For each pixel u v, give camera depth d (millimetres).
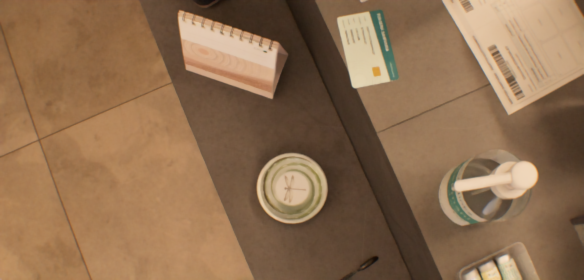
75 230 1685
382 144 777
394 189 819
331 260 962
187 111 1000
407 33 800
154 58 1761
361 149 933
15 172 1711
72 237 1682
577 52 794
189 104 1002
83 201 1698
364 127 844
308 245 965
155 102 1741
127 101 1743
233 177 983
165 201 1697
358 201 976
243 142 991
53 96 1745
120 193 1701
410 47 797
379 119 782
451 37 799
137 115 1735
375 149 833
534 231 759
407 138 778
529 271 751
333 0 807
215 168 985
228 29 860
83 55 1764
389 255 962
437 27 801
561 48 795
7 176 1709
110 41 1770
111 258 1673
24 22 1781
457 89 788
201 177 1707
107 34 1773
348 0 807
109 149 1720
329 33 806
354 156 987
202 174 1708
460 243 757
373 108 784
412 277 952
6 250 1677
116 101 1742
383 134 779
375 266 960
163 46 1017
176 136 1725
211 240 1680
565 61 792
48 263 1671
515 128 779
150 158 1716
